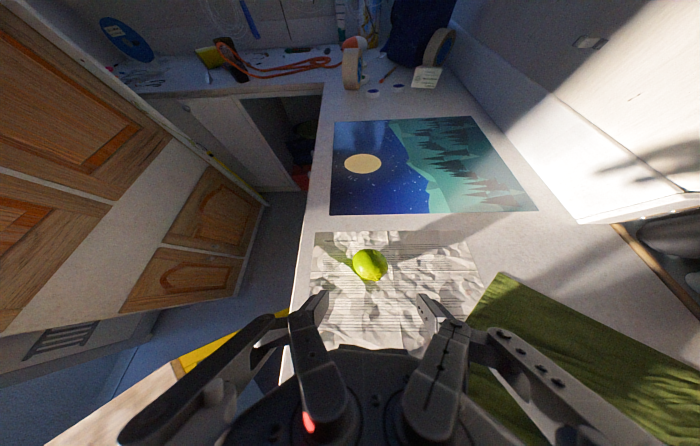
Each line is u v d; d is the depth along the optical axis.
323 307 0.121
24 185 0.389
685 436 0.176
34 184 0.402
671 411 0.185
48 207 0.425
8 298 0.367
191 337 0.991
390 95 0.587
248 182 1.406
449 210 0.333
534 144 0.373
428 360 0.057
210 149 1.041
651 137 0.234
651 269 0.261
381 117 0.518
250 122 0.860
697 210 0.246
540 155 0.361
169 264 0.687
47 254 0.416
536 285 0.257
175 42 0.905
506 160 0.396
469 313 0.242
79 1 0.776
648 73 0.235
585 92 0.299
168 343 0.981
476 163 0.395
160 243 0.674
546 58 0.356
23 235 0.391
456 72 0.636
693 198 0.205
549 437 0.051
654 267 0.259
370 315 0.247
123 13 0.811
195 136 0.944
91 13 0.811
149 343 0.986
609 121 0.272
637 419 0.183
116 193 0.540
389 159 0.418
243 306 1.063
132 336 0.926
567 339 0.221
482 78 0.512
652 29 0.231
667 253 0.267
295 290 0.271
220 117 0.817
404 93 0.589
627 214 0.254
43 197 0.413
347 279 0.275
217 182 0.943
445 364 0.055
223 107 0.769
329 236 0.317
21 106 0.391
